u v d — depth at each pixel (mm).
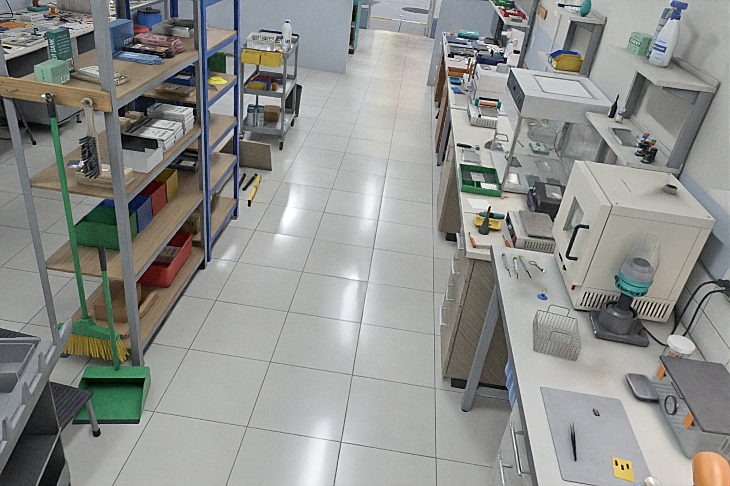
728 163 1819
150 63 2435
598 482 1320
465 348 2612
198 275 3301
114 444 2262
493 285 2429
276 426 2427
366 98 6755
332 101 6498
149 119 2739
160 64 2458
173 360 2692
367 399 2619
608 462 1374
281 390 2607
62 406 2122
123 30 2565
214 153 3696
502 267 2103
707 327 1782
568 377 1623
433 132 5972
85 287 3088
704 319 1803
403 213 4282
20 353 1272
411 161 5200
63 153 4497
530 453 1380
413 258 3738
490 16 7098
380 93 7006
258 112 5016
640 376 1638
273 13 7349
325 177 4680
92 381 2512
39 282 3081
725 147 1849
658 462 1396
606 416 1504
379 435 2449
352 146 5354
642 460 1391
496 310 2322
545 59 3588
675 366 1550
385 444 2411
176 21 3275
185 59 2594
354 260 3633
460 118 3893
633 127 2493
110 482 2120
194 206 3015
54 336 1168
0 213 3634
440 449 2422
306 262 3549
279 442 2358
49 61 2069
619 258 1798
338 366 2783
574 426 1460
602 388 1600
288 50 4975
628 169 1998
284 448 2335
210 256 3430
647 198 1790
